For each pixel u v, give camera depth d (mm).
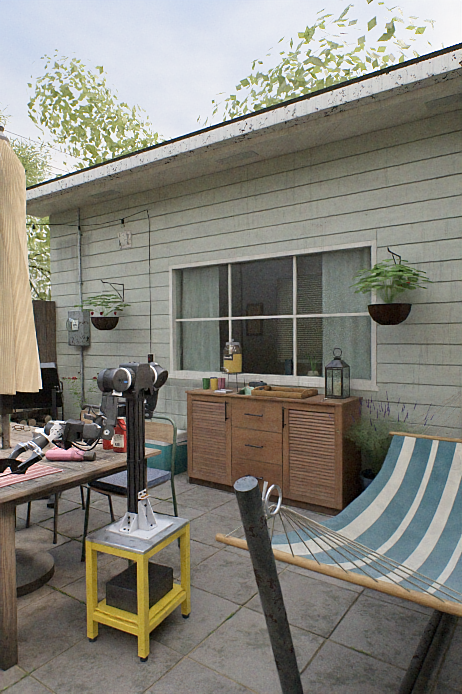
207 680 1835
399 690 1706
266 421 3756
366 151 3673
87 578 2062
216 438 4068
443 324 3389
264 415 3765
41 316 5903
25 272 2537
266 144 3876
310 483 3559
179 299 4994
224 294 7015
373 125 3539
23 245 2590
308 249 3980
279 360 7030
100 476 2302
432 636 2021
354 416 3601
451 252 3344
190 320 4826
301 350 6771
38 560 2664
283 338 6939
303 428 3579
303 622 2198
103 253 5529
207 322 4846
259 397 3773
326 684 1809
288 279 6859
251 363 7320
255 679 1839
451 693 1758
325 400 3528
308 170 3962
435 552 1927
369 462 3434
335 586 2511
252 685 1807
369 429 3463
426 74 2938
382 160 3604
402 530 2122
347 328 3983
